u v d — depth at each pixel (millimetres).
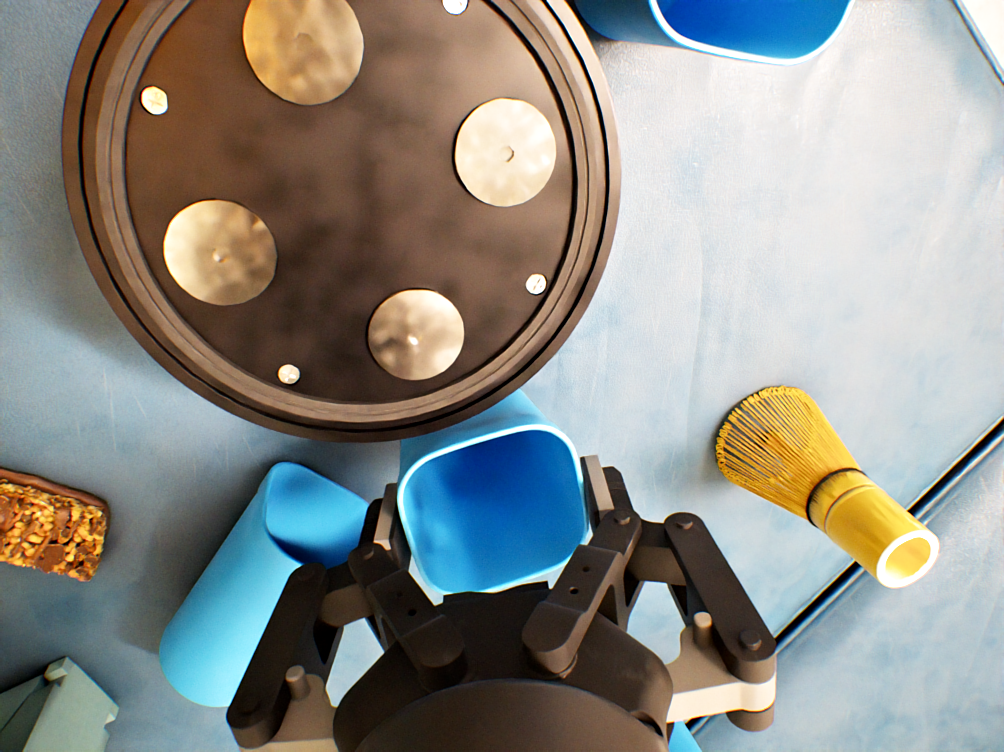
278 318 172
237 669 296
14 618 322
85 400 290
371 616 222
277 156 158
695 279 331
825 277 346
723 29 238
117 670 346
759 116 305
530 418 232
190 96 150
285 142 157
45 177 254
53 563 299
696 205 315
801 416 378
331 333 177
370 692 171
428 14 153
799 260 338
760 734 469
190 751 377
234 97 151
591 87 167
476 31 156
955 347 381
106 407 293
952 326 374
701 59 289
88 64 142
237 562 280
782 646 464
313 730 171
